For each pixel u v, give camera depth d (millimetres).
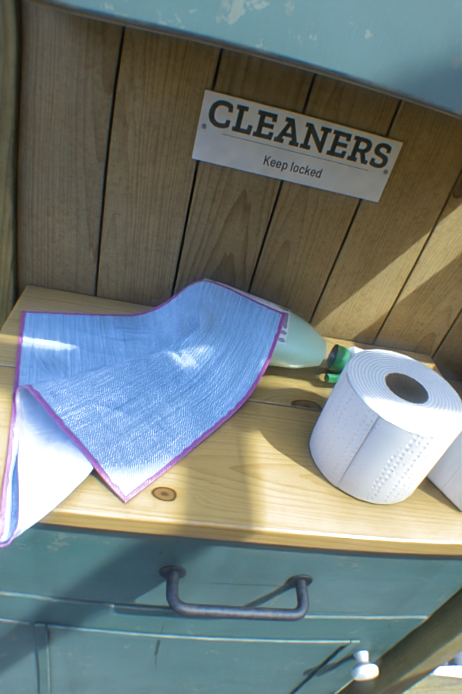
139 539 413
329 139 500
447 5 234
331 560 454
